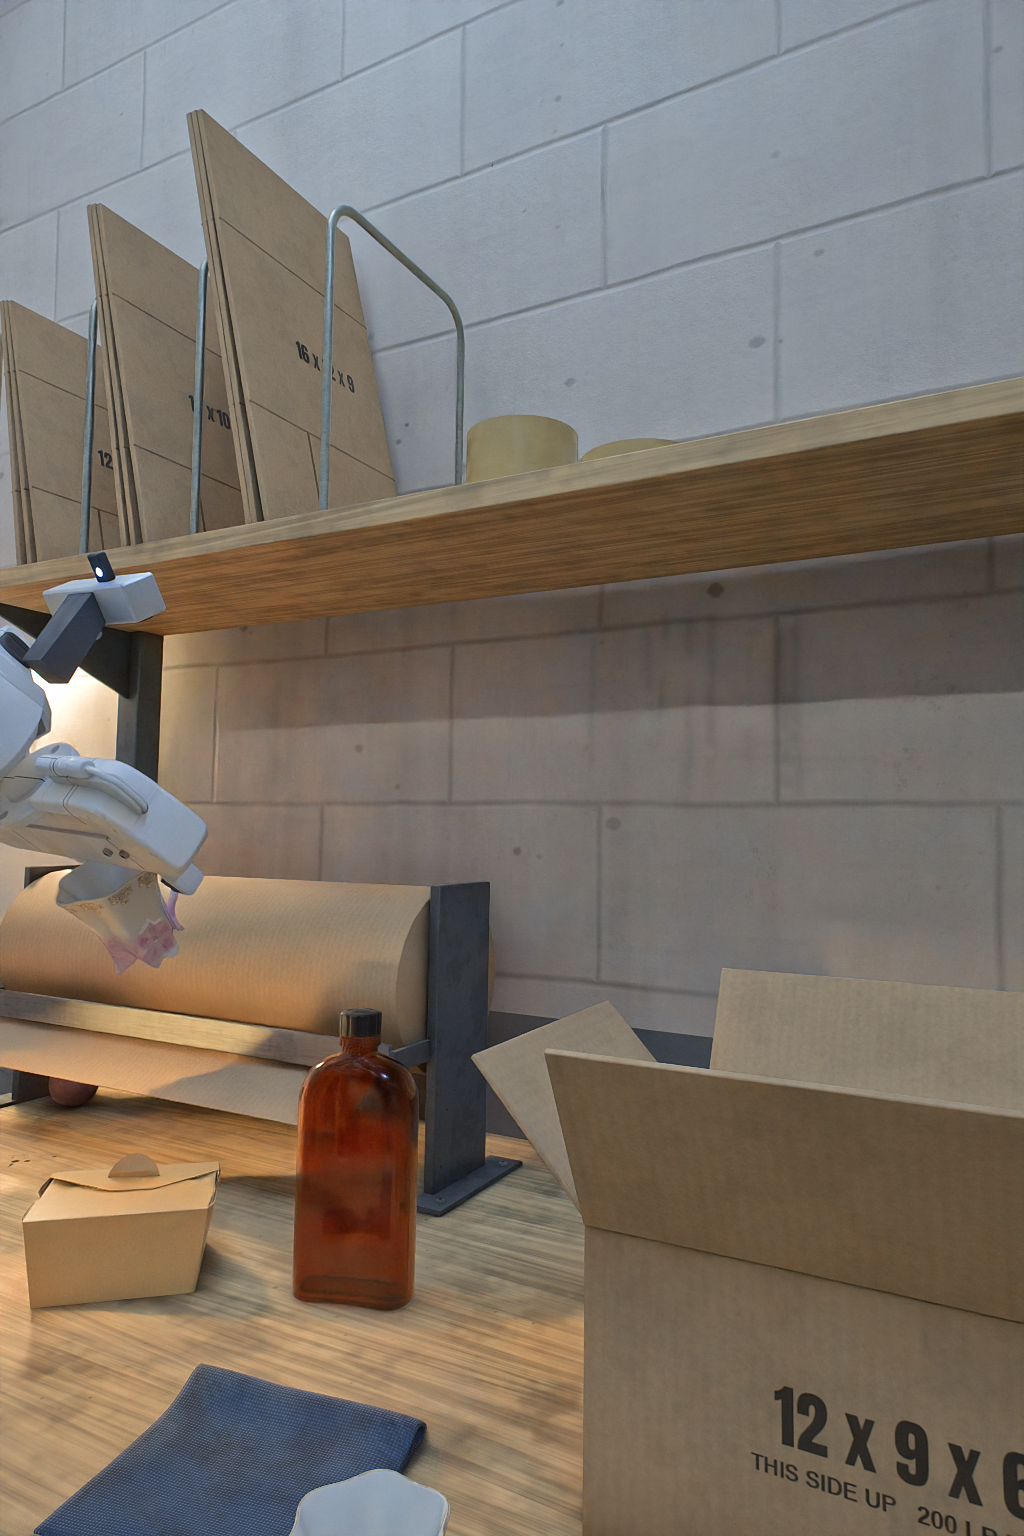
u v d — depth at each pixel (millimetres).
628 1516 483
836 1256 437
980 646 931
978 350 951
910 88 1001
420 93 1311
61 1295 727
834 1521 441
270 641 1374
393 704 1262
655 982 1064
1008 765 912
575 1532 502
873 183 1012
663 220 1124
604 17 1181
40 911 1197
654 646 1092
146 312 1186
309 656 1337
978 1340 420
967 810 926
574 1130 474
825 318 1026
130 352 1144
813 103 1049
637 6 1160
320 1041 937
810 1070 685
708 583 1067
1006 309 942
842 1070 677
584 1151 477
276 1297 742
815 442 719
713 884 1040
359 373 1245
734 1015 727
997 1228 396
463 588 1145
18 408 1221
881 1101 394
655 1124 450
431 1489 429
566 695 1141
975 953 915
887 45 1016
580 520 889
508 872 1162
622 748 1102
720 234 1089
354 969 948
